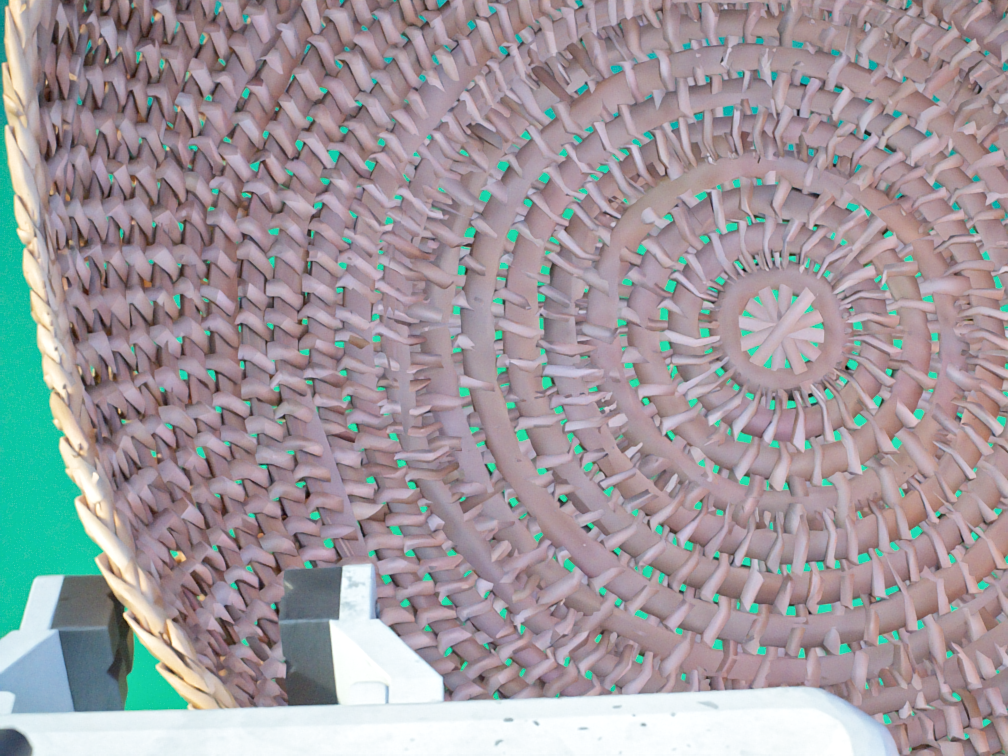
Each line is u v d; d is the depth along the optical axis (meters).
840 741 0.248
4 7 0.706
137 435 0.354
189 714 0.255
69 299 0.333
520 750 0.249
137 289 0.369
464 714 0.255
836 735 0.249
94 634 0.287
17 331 0.706
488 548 0.432
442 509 0.430
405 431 0.432
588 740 0.250
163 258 0.381
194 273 0.392
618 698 0.259
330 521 0.409
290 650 0.291
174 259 0.384
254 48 0.405
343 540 0.409
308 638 0.289
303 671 0.293
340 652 0.288
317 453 0.413
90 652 0.289
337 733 0.251
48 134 0.318
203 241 0.399
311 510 0.406
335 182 0.429
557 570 0.434
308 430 0.415
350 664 0.285
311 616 0.288
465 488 0.434
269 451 0.401
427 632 0.411
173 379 0.377
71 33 0.329
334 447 0.417
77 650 0.288
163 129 0.383
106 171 0.357
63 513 0.708
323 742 0.250
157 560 0.325
